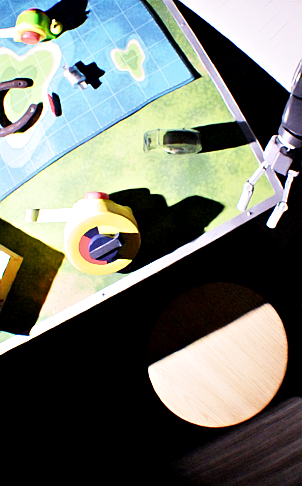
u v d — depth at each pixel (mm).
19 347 1683
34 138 794
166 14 792
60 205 780
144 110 779
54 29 776
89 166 780
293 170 567
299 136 540
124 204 768
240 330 961
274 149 565
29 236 781
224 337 963
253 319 960
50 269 772
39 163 786
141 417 1609
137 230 698
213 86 770
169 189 762
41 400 1655
